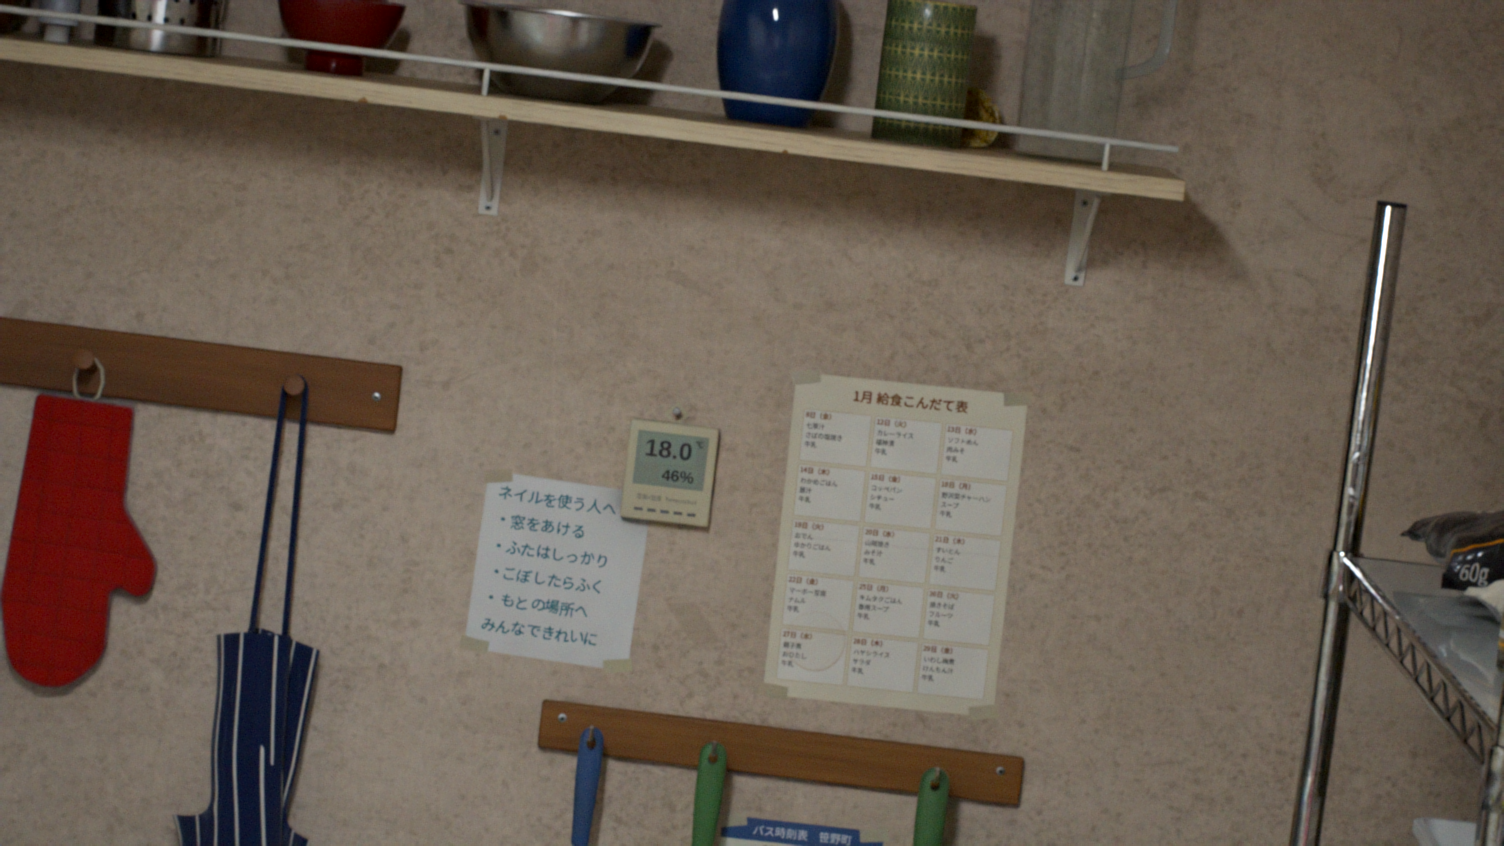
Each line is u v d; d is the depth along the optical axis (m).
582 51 3.759
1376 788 3.996
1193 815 4.000
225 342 3.969
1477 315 3.952
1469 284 3.949
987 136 3.865
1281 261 3.949
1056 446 3.969
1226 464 3.968
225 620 3.994
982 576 3.981
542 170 3.950
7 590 3.966
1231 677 3.987
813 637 3.988
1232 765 3.995
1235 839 4.002
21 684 4.002
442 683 3.997
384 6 3.783
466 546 3.984
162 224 3.959
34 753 4.008
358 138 3.949
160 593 3.992
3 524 3.988
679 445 3.954
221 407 3.960
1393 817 3.998
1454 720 3.989
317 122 3.948
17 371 3.960
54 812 4.014
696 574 3.984
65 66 3.727
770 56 3.790
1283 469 3.968
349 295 3.963
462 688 3.997
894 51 3.783
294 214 3.956
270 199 3.955
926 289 3.956
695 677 3.993
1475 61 3.930
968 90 3.887
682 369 3.966
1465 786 3.995
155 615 3.994
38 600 3.966
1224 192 3.944
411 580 3.988
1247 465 3.968
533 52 3.758
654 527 3.980
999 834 4.004
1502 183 3.940
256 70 3.724
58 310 3.968
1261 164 3.941
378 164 3.951
